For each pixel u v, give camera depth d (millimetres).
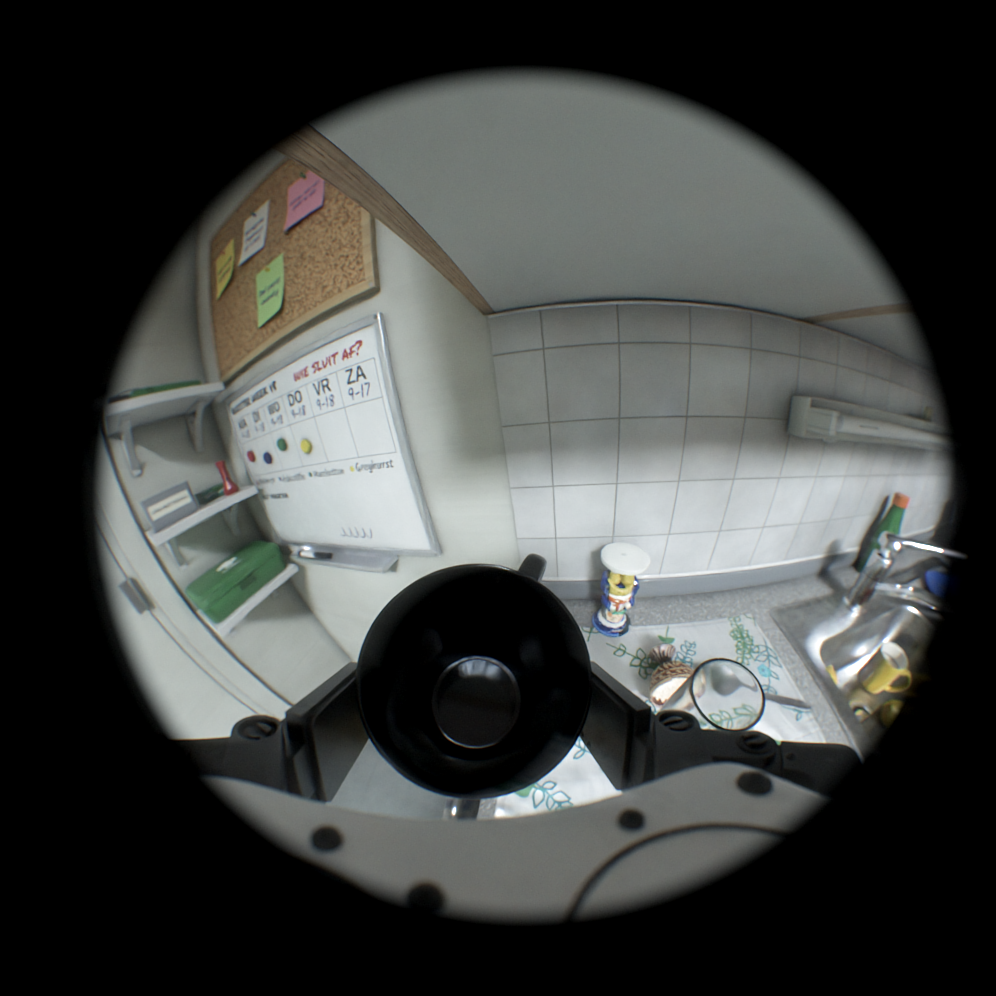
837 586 302
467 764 74
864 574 225
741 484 314
